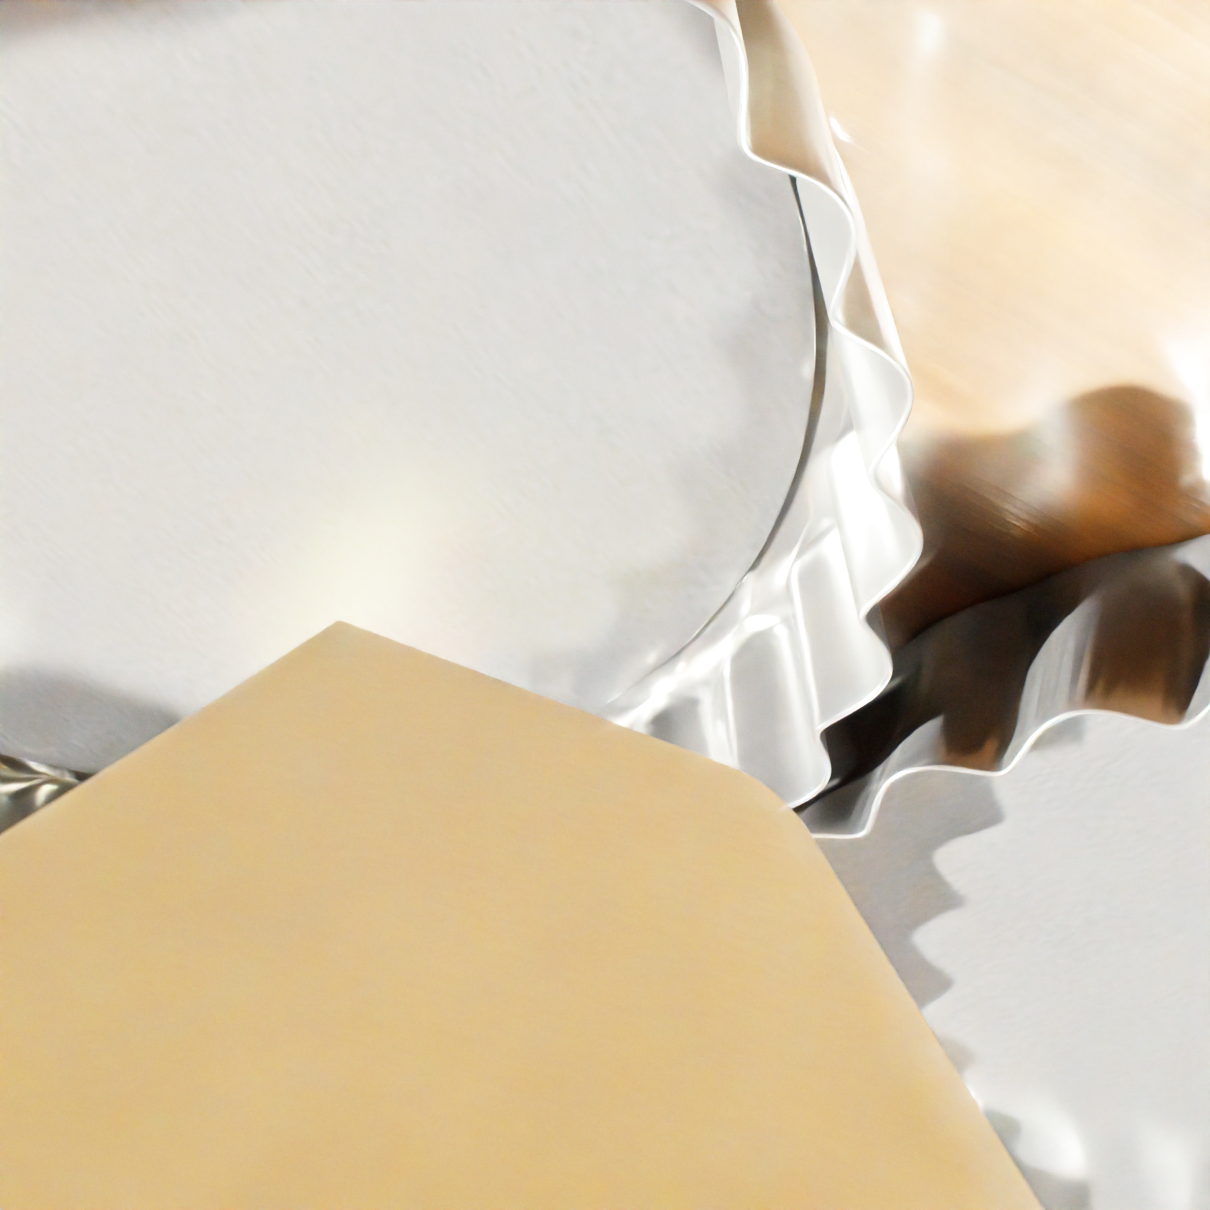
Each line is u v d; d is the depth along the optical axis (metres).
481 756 0.061
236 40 0.132
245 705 0.059
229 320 0.149
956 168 0.133
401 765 0.058
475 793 0.058
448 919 0.050
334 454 0.157
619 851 0.057
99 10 0.132
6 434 0.160
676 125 0.132
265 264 0.145
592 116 0.133
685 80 0.130
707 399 0.148
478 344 0.147
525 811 0.058
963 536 0.156
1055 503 0.152
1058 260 0.137
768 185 0.134
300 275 0.145
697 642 0.167
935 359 0.144
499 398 0.151
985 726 0.149
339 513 0.162
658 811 0.061
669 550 0.159
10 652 0.179
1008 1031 0.199
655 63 0.129
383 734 0.060
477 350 0.148
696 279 0.141
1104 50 0.126
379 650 0.066
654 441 0.152
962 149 0.132
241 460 0.159
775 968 0.053
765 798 0.065
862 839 0.182
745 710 0.158
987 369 0.144
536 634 0.168
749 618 0.164
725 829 0.061
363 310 0.147
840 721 0.164
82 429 0.159
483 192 0.138
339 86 0.134
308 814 0.054
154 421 0.157
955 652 0.157
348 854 0.052
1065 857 0.179
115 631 0.176
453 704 0.064
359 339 0.148
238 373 0.152
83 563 0.170
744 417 0.149
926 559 0.158
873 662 0.143
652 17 0.127
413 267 0.143
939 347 0.144
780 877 0.059
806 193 0.126
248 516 0.163
